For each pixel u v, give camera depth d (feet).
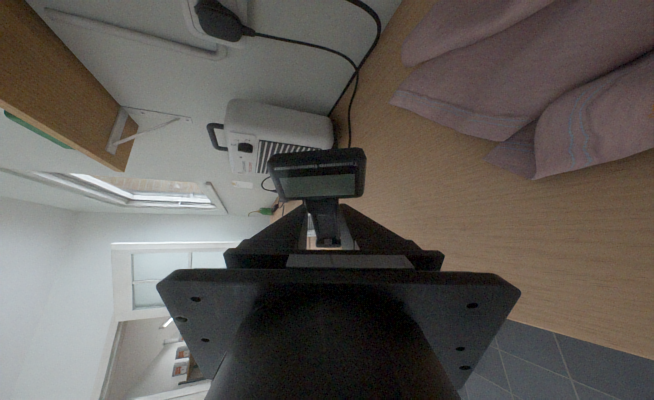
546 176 0.396
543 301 0.388
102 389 4.762
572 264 0.357
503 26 0.401
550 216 0.387
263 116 1.177
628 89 0.238
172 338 13.907
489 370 2.803
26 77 0.855
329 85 1.312
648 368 1.719
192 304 0.192
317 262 0.204
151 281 5.085
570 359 2.126
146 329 10.245
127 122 1.549
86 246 5.482
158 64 1.138
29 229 4.412
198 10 0.753
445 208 0.596
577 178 0.358
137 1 0.845
